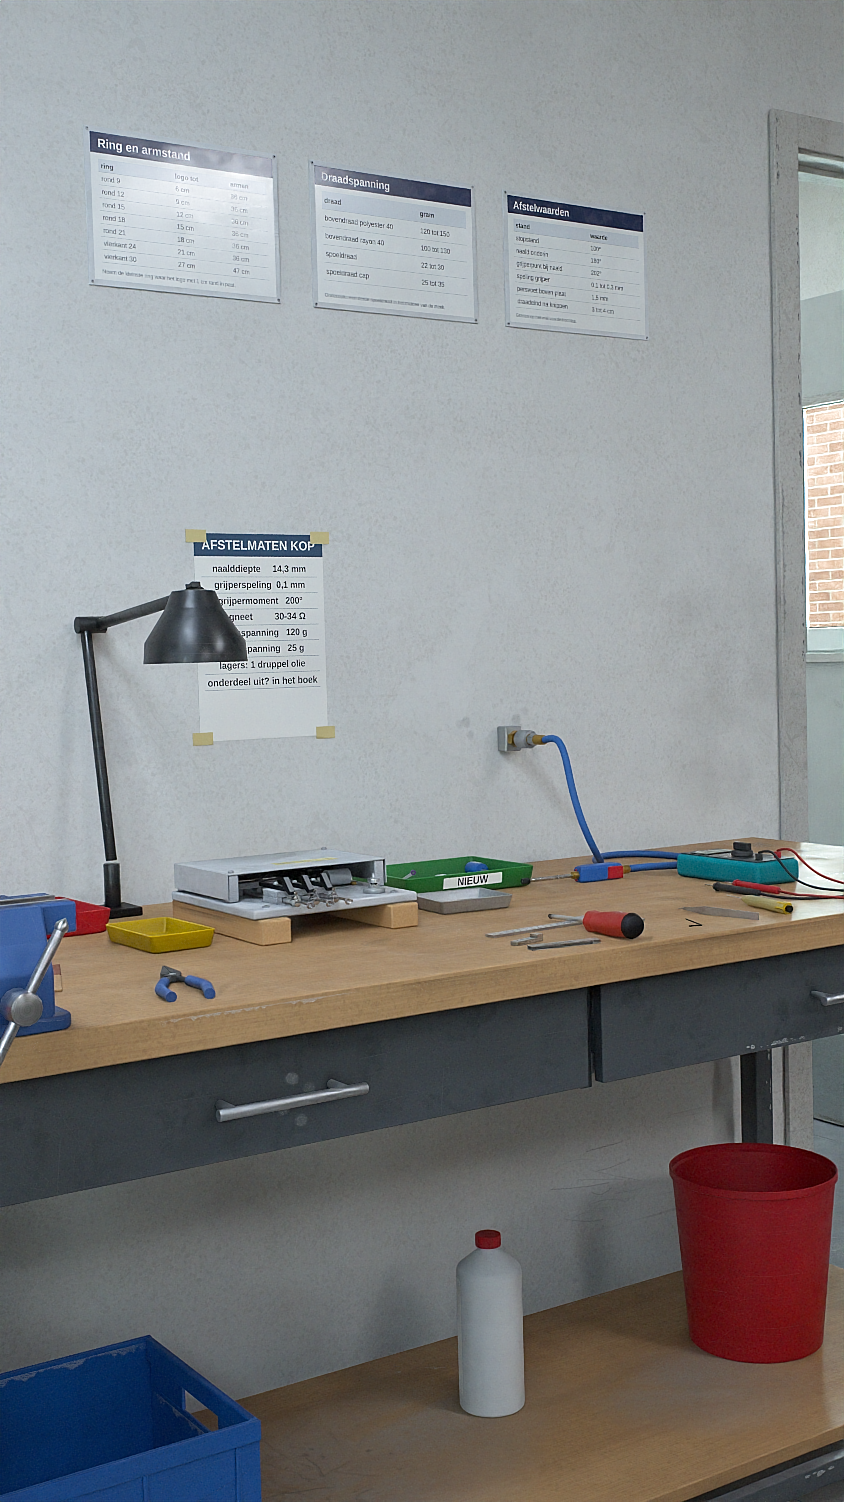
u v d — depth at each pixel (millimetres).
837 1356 2479
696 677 2944
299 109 2488
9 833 2281
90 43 2310
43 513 2294
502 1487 2118
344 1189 2586
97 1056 1591
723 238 2947
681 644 2923
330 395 2531
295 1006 1705
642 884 2437
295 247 2491
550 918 2131
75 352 2312
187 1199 2442
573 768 2803
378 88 2560
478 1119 2719
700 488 2936
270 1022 1690
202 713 2431
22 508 2278
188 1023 1641
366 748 2583
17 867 2289
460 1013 1852
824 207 5155
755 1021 2094
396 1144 2635
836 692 4286
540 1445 2227
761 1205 2424
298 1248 2545
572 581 2790
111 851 2271
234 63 2428
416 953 1926
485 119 2668
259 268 2456
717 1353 2486
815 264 5198
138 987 1770
